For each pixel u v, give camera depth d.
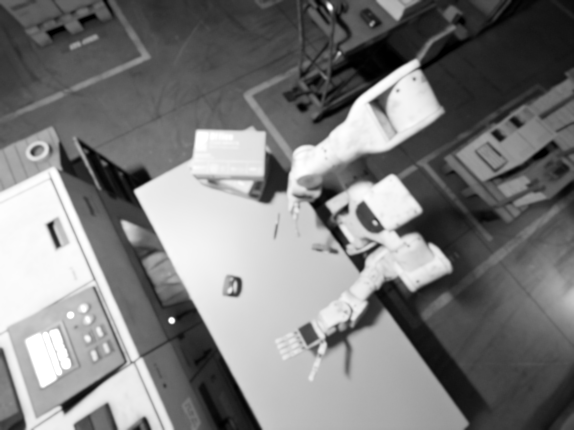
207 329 1.366
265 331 0.993
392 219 0.568
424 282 0.674
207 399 0.964
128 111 2.159
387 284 1.803
